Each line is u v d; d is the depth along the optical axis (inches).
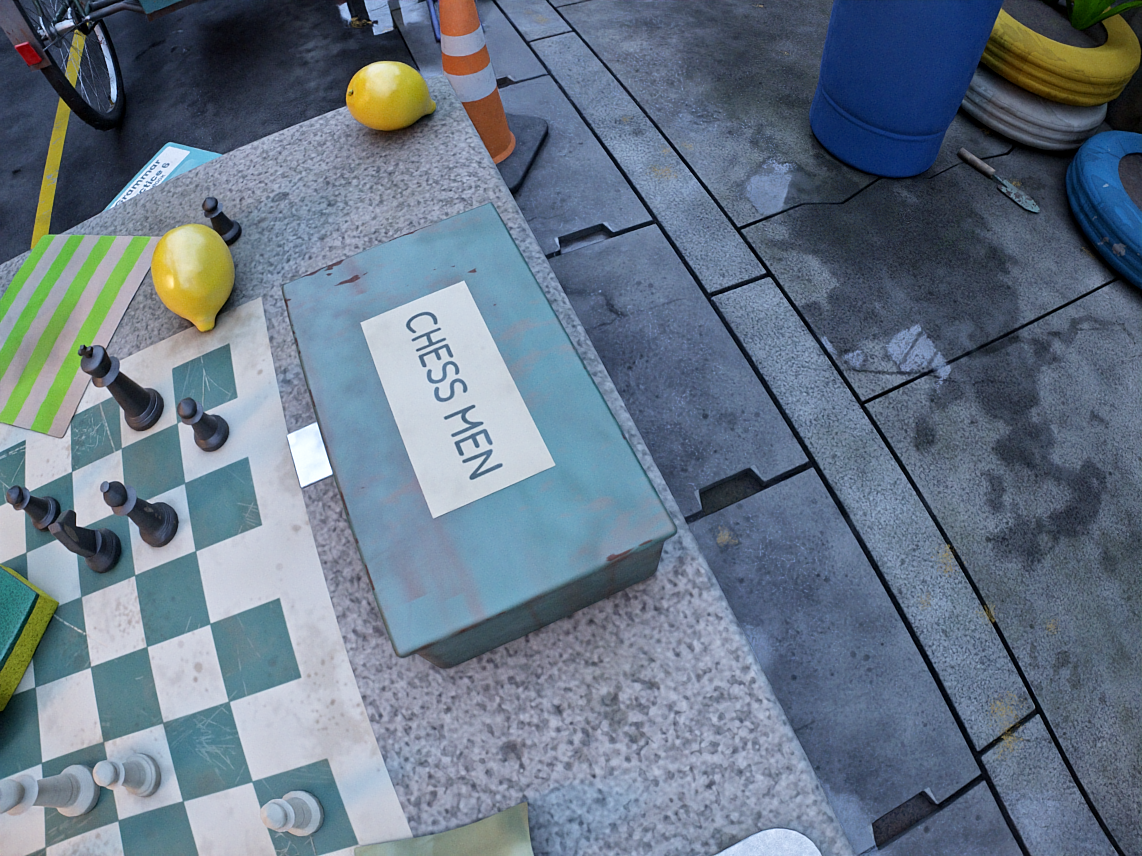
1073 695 37.36
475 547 11.68
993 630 40.04
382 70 19.19
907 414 47.85
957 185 59.54
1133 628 39.10
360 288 14.42
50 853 11.15
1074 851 32.63
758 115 63.88
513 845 10.82
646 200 58.17
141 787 11.60
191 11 82.47
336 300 14.29
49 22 57.20
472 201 19.56
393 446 12.61
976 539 43.13
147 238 19.56
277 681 13.24
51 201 63.19
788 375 49.58
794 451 46.70
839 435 47.19
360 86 19.21
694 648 13.57
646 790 12.24
